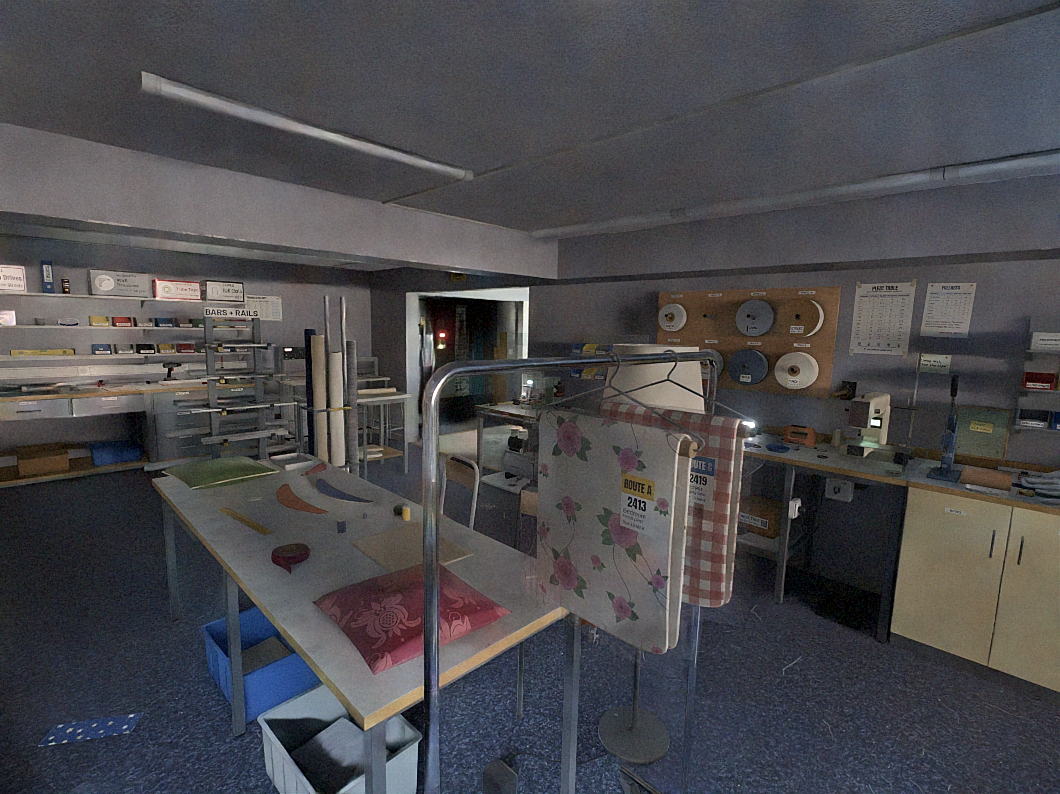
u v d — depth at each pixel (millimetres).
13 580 3100
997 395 2733
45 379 4987
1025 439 2671
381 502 2364
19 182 2004
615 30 1254
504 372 846
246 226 2586
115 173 2205
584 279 4221
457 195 2892
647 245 3659
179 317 5710
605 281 4356
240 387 5603
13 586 3032
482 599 1404
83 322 5140
